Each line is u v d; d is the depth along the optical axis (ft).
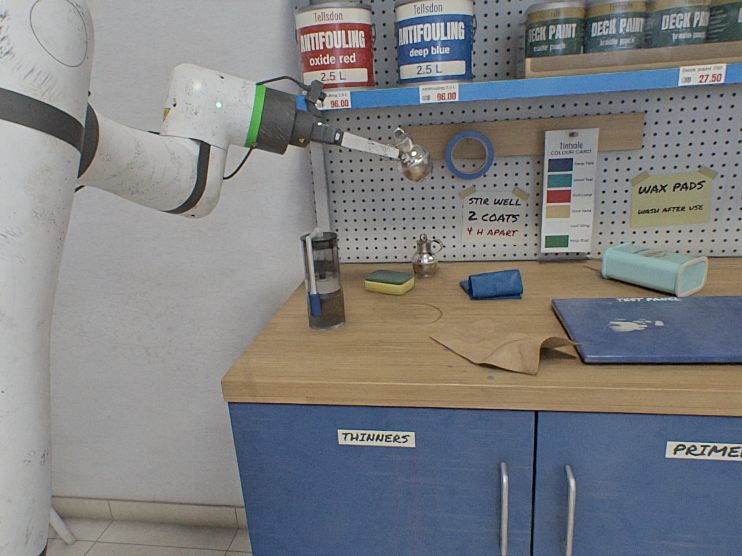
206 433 5.388
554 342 2.631
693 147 3.885
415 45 3.301
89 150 1.941
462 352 2.806
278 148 2.811
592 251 4.226
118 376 5.325
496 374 2.578
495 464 2.639
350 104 3.257
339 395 2.625
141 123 4.463
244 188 4.509
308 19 3.301
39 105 1.101
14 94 1.065
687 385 2.382
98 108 4.478
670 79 2.963
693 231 4.067
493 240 4.313
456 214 4.294
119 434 5.558
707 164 3.907
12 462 1.057
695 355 2.515
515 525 2.736
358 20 3.317
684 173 3.946
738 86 3.723
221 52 4.184
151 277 4.914
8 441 1.054
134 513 5.835
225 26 4.119
